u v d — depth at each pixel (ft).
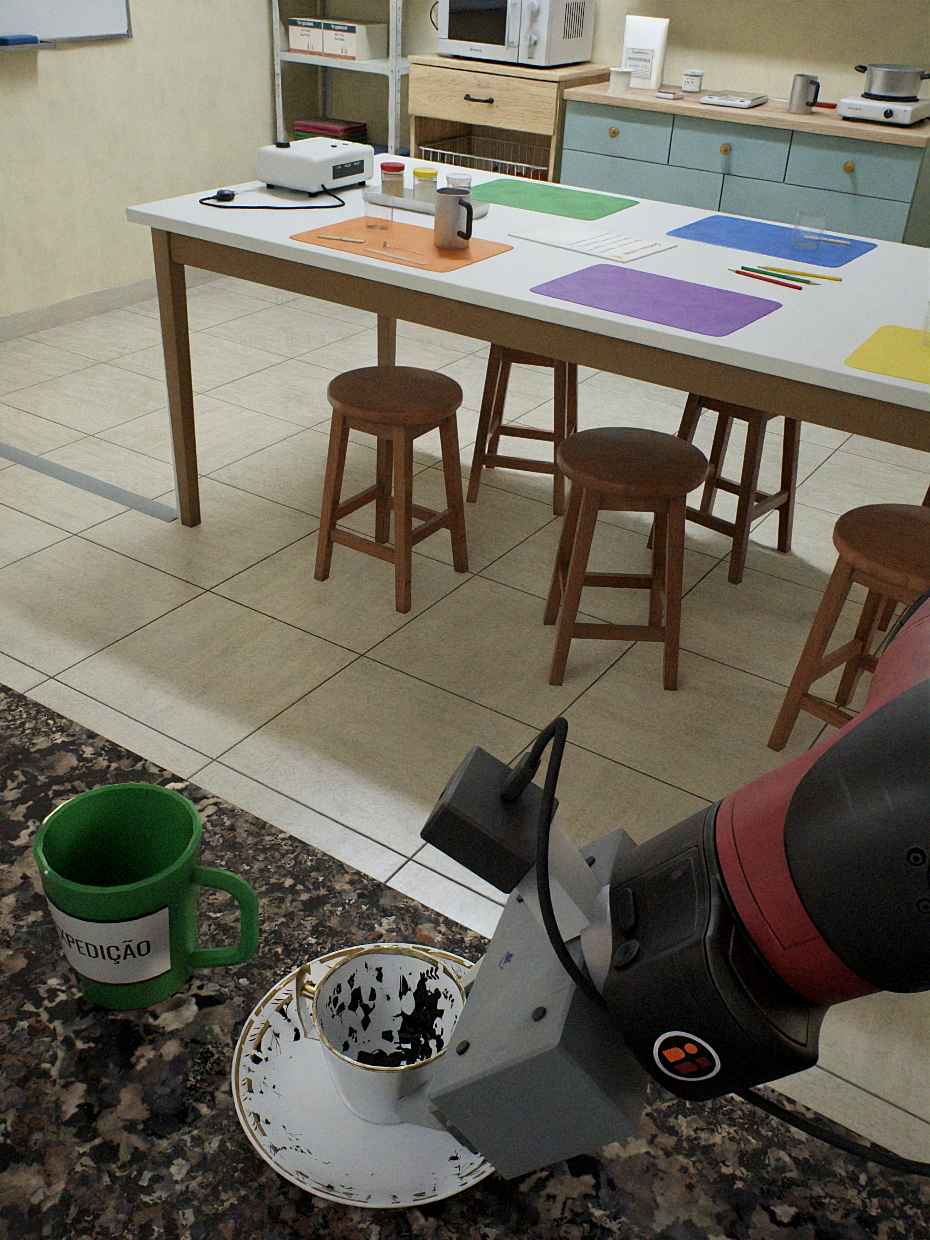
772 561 9.778
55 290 13.938
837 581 6.908
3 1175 1.711
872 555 6.583
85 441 11.235
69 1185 1.702
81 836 1.984
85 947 1.868
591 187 13.392
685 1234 1.681
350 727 7.564
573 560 7.656
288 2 15.571
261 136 15.933
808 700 7.287
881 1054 5.571
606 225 8.712
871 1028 5.699
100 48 13.403
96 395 12.252
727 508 10.613
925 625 1.551
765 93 13.288
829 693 8.145
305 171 8.924
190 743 7.350
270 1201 1.695
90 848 2.006
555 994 1.471
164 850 2.038
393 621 8.697
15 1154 1.740
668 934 1.359
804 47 12.870
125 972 1.897
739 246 8.320
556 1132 1.447
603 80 13.945
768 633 8.790
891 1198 1.743
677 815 6.973
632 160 12.996
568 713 7.804
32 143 13.063
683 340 6.527
